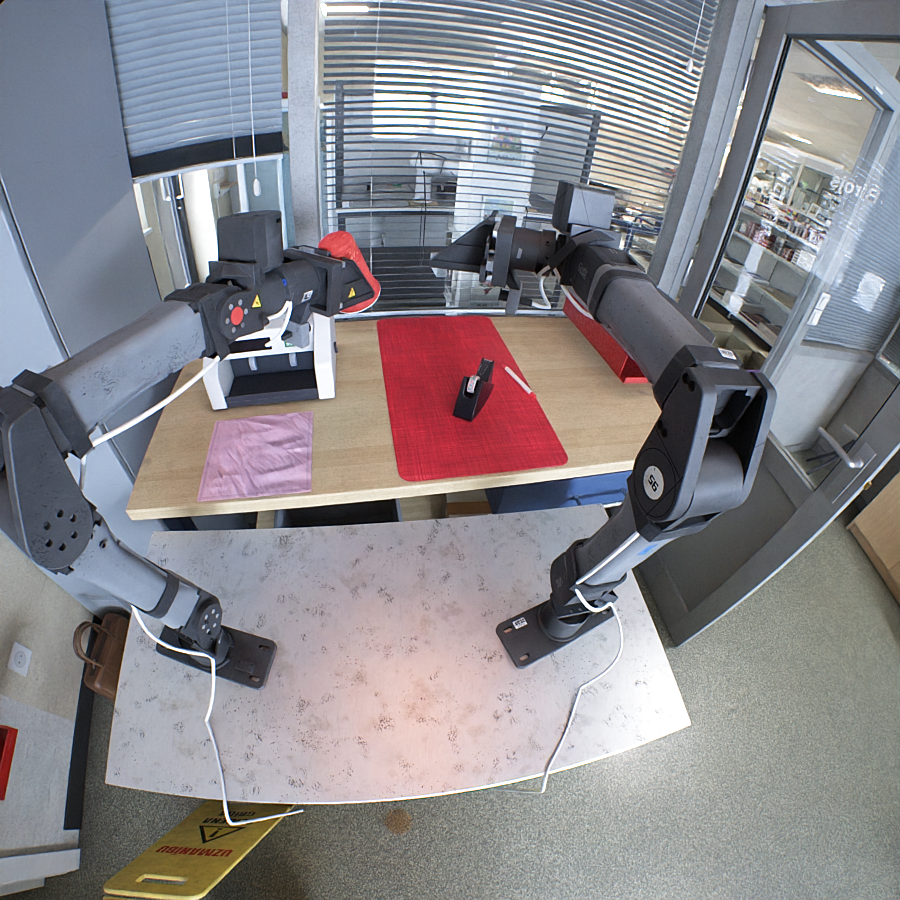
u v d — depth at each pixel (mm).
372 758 429
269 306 423
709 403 241
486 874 816
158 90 554
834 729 1059
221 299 340
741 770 1009
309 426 777
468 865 835
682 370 270
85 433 229
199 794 351
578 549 468
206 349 343
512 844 887
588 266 403
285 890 712
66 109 377
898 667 1210
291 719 450
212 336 342
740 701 1205
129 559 300
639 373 909
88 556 246
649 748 1106
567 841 891
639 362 333
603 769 1061
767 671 1285
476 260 507
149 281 809
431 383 906
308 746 428
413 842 877
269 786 381
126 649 463
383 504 1440
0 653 640
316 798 381
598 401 925
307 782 394
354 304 547
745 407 271
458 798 989
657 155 7149
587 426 856
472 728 470
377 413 823
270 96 649
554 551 682
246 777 383
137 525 829
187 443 716
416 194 2232
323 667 509
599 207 410
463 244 494
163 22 451
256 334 749
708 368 259
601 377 1000
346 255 497
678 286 1220
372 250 3391
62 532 210
